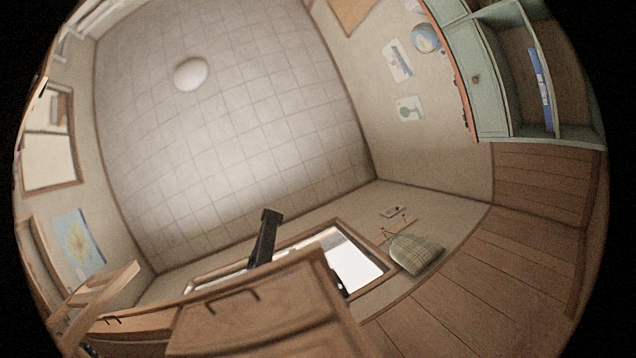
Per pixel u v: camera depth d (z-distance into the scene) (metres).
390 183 2.102
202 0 1.301
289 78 1.941
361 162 2.374
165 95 1.548
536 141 0.286
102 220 1.166
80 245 0.698
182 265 1.912
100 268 0.883
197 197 1.897
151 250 1.785
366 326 0.619
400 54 1.095
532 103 0.346
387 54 1.217
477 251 0.653
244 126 1.916
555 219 0.335
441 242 0.878
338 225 1.717
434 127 1.189
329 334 0.186
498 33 0.313
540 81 0.176
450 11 0.335
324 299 0.256
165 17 1.192
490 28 0.302
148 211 1.718
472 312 0.406
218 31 1.547
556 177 0.313
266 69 1.846
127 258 1.401
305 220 2.051
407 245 0.891
